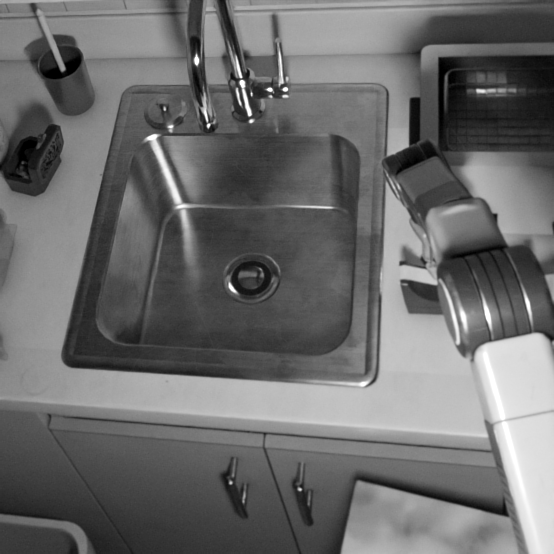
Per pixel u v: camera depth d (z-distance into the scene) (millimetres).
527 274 874
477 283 880
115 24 1758
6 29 1816
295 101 1674
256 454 1503
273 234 1728
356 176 1629
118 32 1771
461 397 1318
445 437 1302
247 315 1645
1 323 1534
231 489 1498
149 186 1739
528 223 1407
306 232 1717
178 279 1713
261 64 1743
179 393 1404
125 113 1735
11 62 1875
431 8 1608
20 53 1857
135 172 1689
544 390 861
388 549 1303
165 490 1675
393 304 1418
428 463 1423
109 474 1665
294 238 1715
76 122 1751
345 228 1706
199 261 1726
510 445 857
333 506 1600
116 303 1578
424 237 1240
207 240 1749
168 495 1689
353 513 1339
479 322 870
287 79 1620
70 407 1436
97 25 1767
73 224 1619
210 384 1402
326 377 1369
